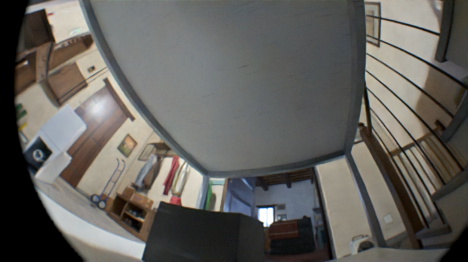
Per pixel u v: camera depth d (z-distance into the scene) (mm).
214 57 484
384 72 1510
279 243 1859
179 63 494
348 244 720
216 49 468
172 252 174
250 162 855
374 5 1314
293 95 566
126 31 409
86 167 1213
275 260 1188
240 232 229
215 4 389
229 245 198
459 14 138
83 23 803
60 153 429
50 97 790
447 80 570
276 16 410
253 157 818
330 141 739
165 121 674
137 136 2781
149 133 3213
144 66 497
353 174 632
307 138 716
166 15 396
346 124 665
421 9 676
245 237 235
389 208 821
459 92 233
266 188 7745
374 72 1751
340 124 663
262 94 565
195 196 1606
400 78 1212
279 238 1945
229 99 580
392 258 116
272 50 470
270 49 468
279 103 588
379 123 1777
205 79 531
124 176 1999
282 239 1925
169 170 1952
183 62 492
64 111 609
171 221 257
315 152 796
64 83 1055
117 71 479
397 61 1212
